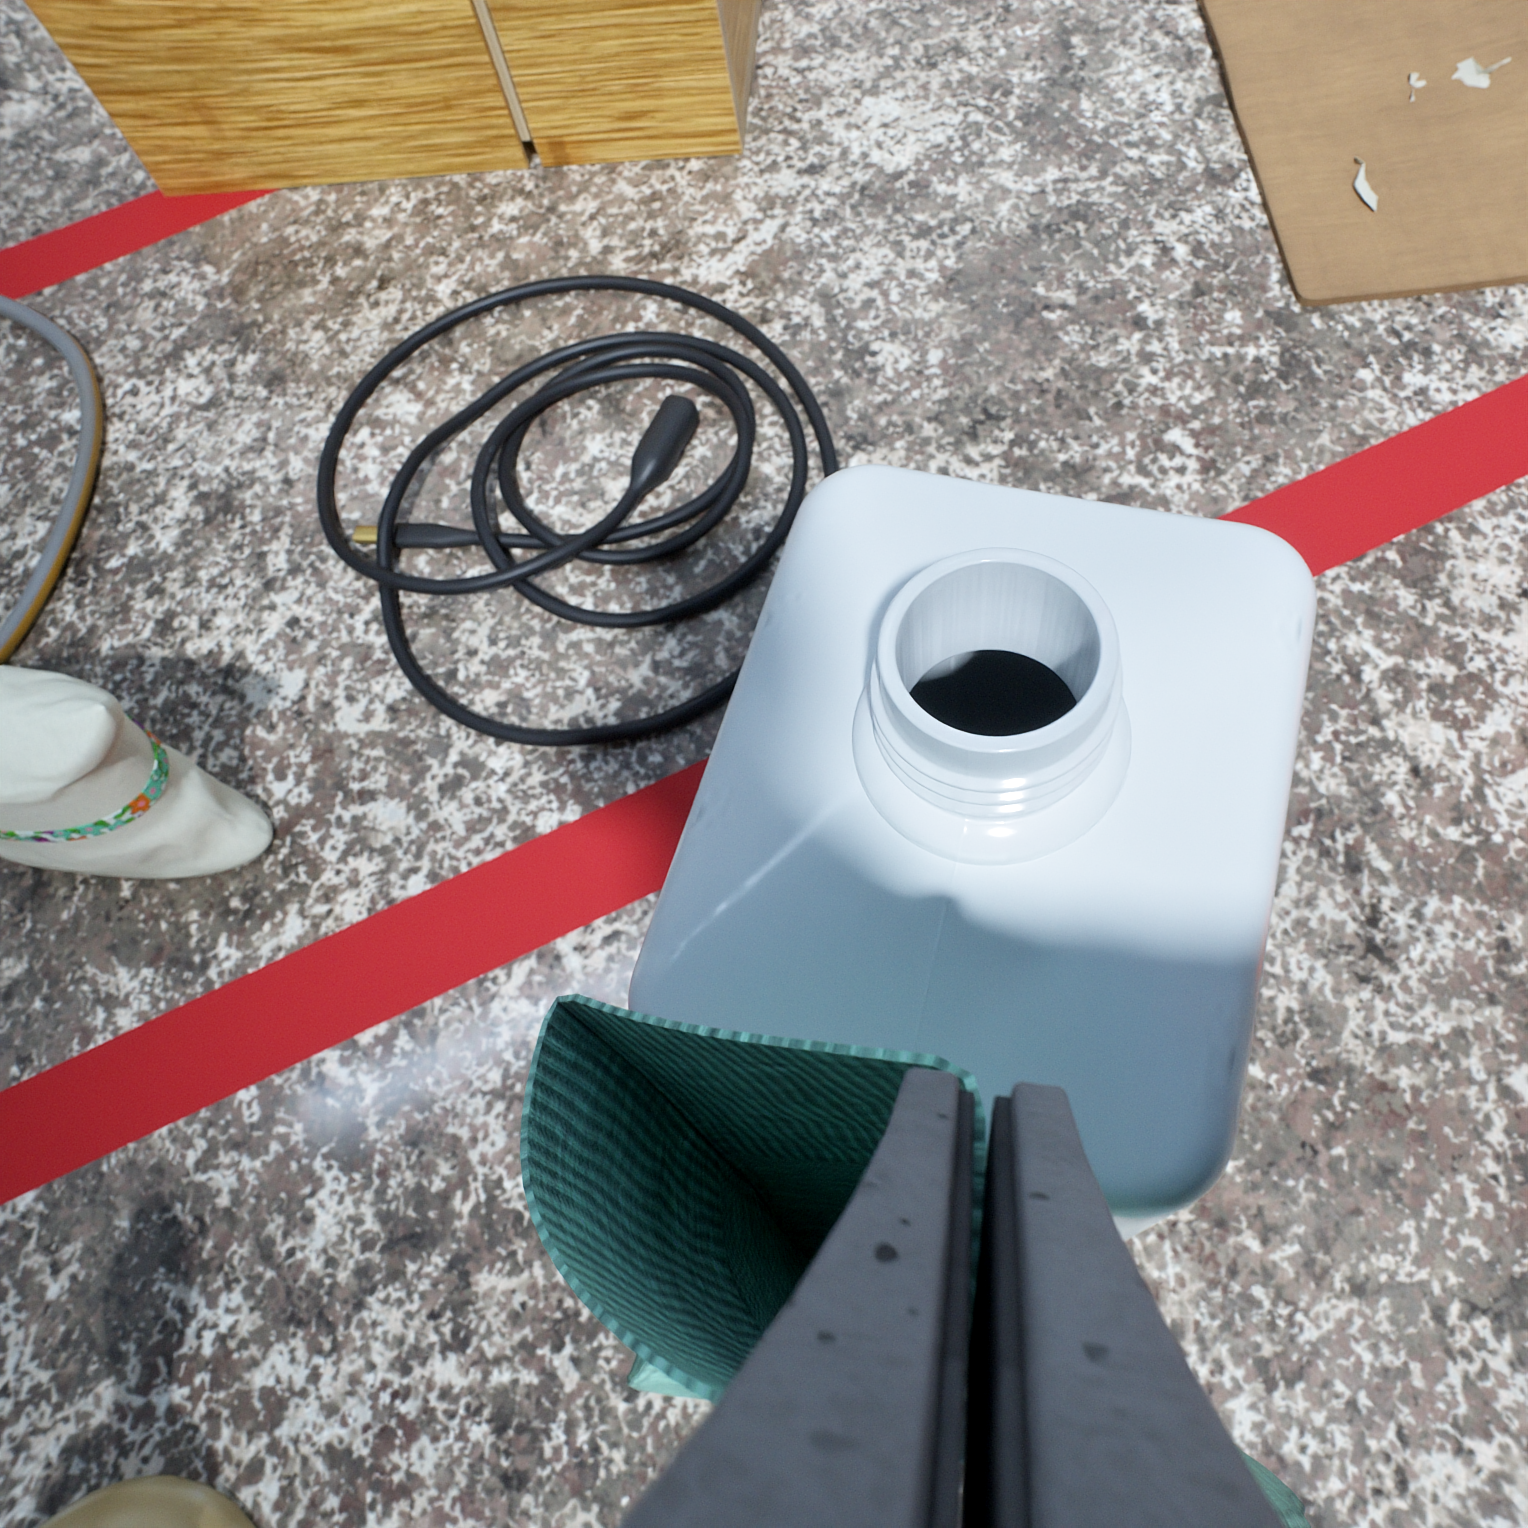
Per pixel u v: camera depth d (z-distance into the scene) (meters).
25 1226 0.321
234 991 0.342
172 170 0.484
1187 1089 0.128
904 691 0.121
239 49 0.436
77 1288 0.312
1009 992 0.132
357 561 0.387
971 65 0.471
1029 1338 0.053
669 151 0.464
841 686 0.147
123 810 0.320
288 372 0.444
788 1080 0.110
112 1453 0.295
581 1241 0.109
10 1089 0.338
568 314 0.439
